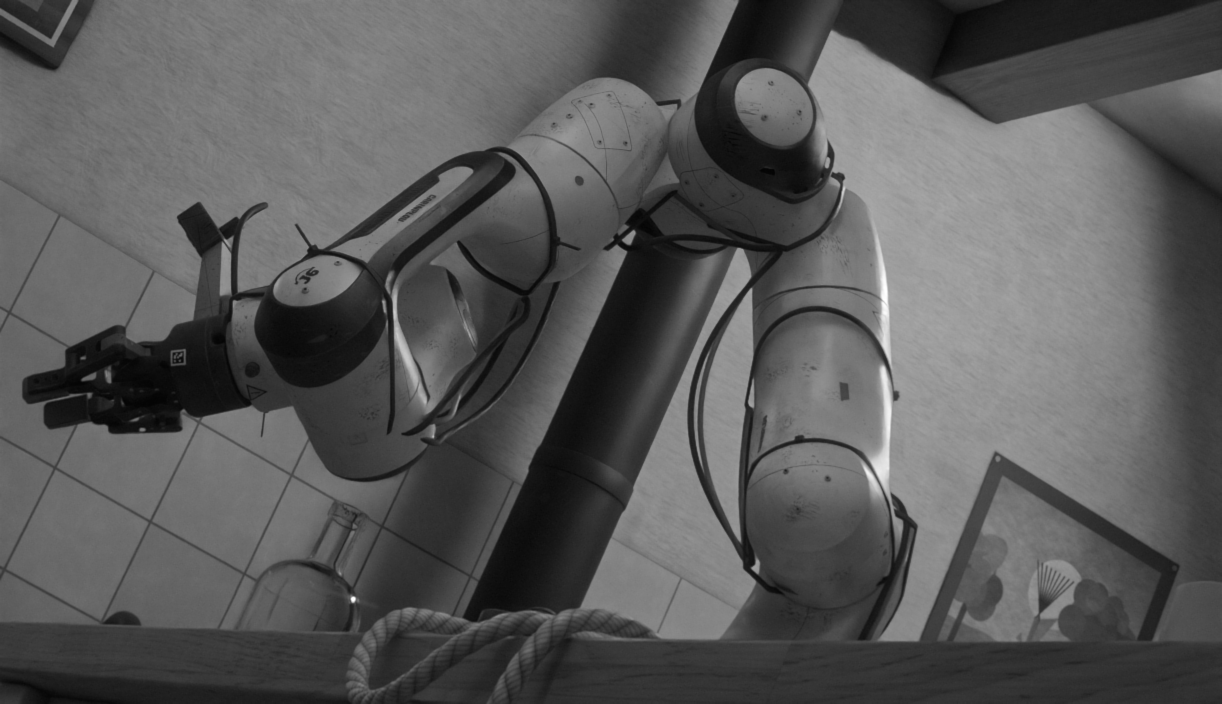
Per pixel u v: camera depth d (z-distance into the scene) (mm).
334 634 1661
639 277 4241
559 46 4452
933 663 1146
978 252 4707
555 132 2412
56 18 4106
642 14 4521
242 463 4118
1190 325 4863
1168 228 4877
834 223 2452
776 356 2407
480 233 2327
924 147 4697
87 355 2360
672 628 4354
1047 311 4745
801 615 2356
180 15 4205
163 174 4154
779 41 4371
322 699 1636
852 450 2290
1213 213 4922
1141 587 4732
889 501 2308
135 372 2370
